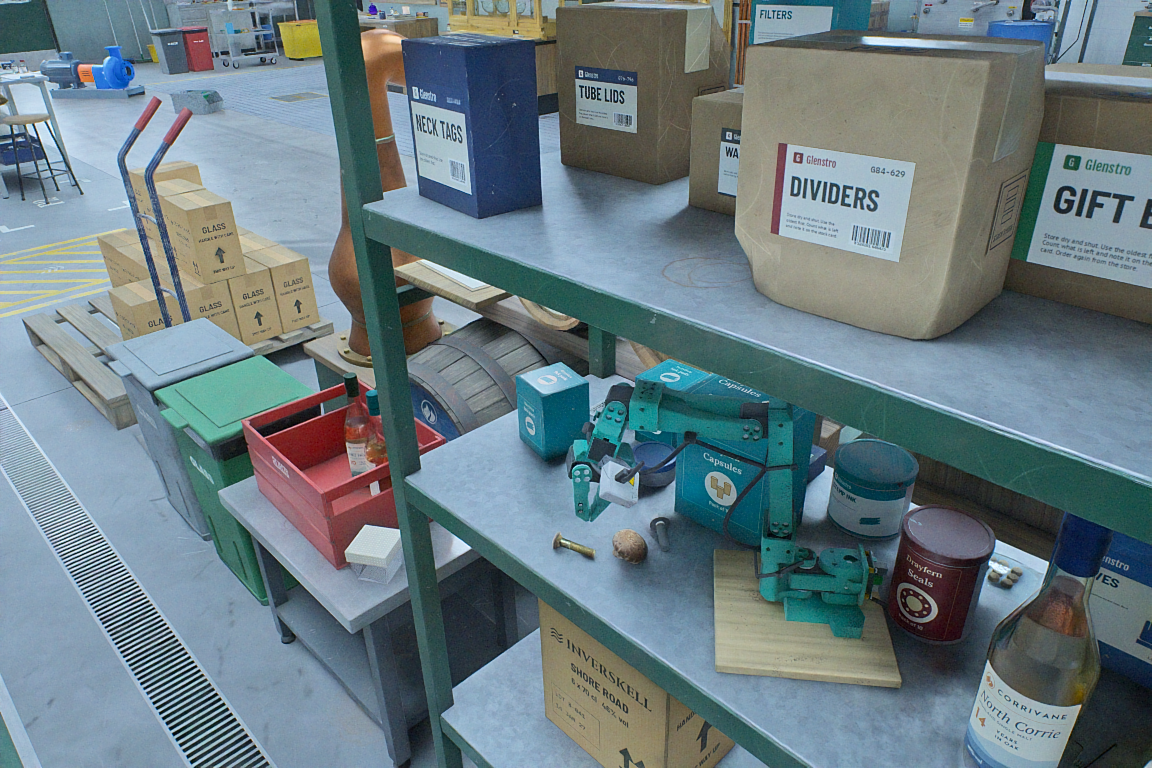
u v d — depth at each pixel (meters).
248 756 1.930
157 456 2.651
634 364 1.885
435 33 10.592
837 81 0.580
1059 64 0.761
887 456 1.033
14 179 7.066
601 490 0.796
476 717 1.408
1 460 3.112
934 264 0.579
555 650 1.295
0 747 1.966
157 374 2.362
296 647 2.227
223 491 1.986
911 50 0.561
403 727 1.828
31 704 2.081
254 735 1.980
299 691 2.095
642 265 0.776
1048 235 0.659
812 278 0.651
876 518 1.009
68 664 2.195
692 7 0.973
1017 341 0.611
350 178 0.977
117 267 3.953
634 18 0.962
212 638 2.265
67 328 4.189
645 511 1.092
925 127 0.549
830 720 0.793
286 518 1.880
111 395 3.232
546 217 0.920
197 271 3.403
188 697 2.098
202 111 9.653
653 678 0.886
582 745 1.343
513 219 0.917
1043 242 0.664
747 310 0.676
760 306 0.682
